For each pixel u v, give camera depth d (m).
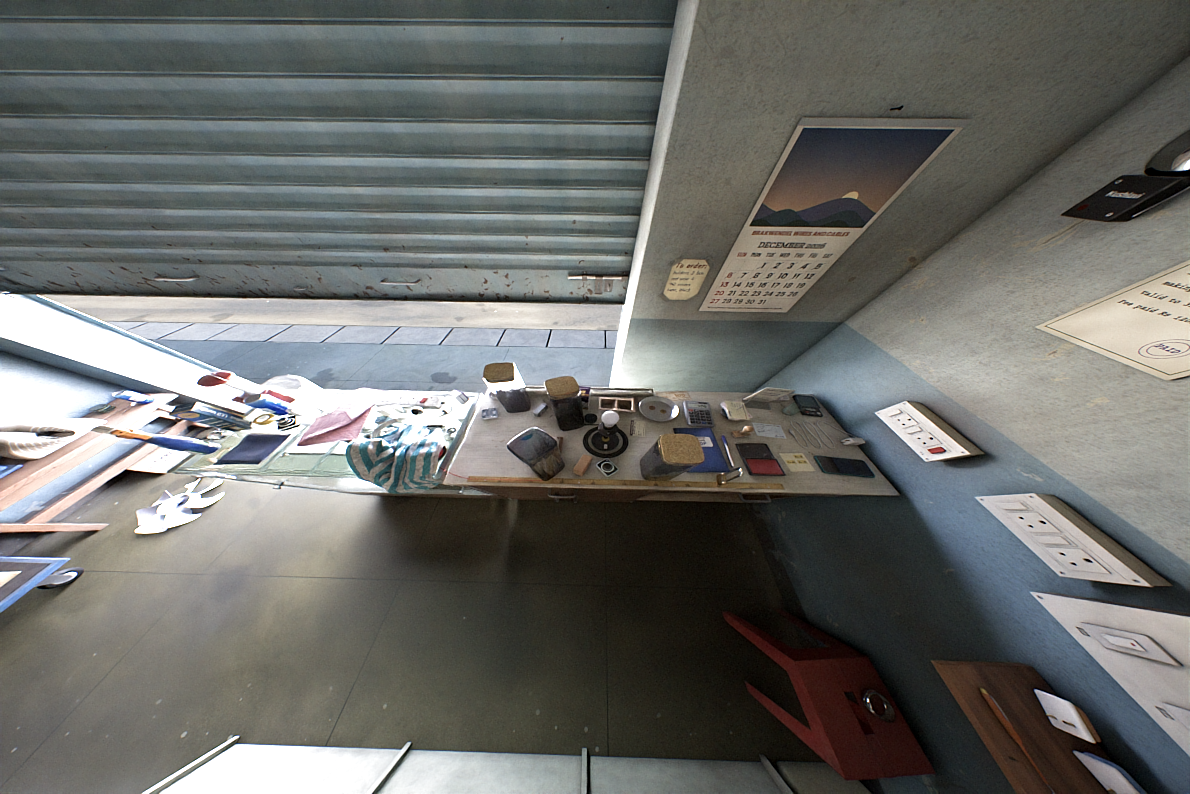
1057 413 0.494
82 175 0.741
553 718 0.911
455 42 0.520
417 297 1.118
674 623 1.097
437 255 0.940
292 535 1.333
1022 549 0.528
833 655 0.777
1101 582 0.446
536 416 0.923
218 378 0.783
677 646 1.046
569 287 1.051
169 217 0.844
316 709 0.921
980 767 0.572
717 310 0.879
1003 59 0.401
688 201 0.588
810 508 1.032
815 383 1.031
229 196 0.784
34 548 1.280
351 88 0.578
